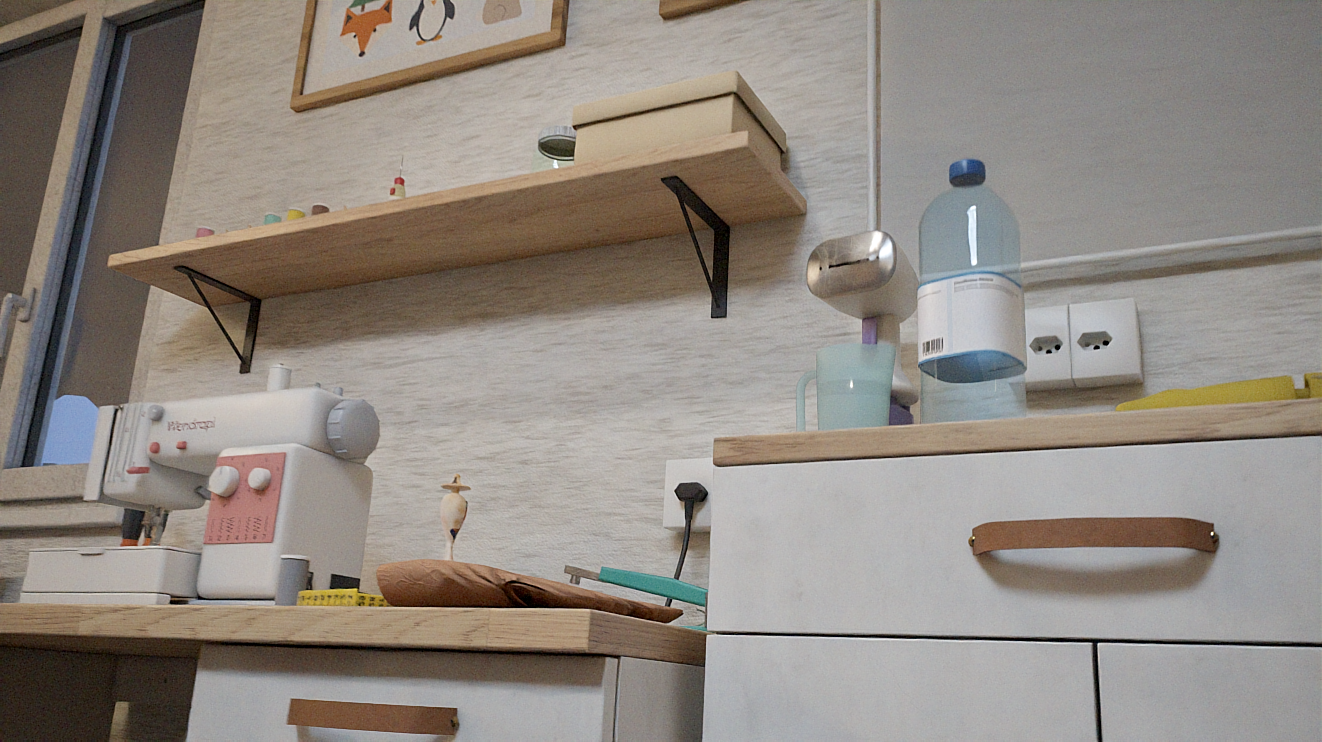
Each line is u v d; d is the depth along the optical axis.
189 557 1.263
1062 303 1.276
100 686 1.724
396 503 1.636
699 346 1.477
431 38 1.863
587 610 0.800
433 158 1.798
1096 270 1.269
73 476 2.052
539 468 1.539
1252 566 0.751
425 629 0.858
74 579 1.288
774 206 1.438
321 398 1.292
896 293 1.174
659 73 1.636
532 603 0.871
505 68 1.781
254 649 0.971
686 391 1.467
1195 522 0.755
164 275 1.799
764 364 1.427
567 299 1.598
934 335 0.970
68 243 2.321
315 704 0.879
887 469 0.884
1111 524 0.763
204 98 2.118
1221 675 0.742
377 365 1.728
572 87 1.705
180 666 1.690
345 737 0.901
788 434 0.931
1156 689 0.757
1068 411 1.240
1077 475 0.818
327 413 1.296
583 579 1.459
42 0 2.562
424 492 1.618
